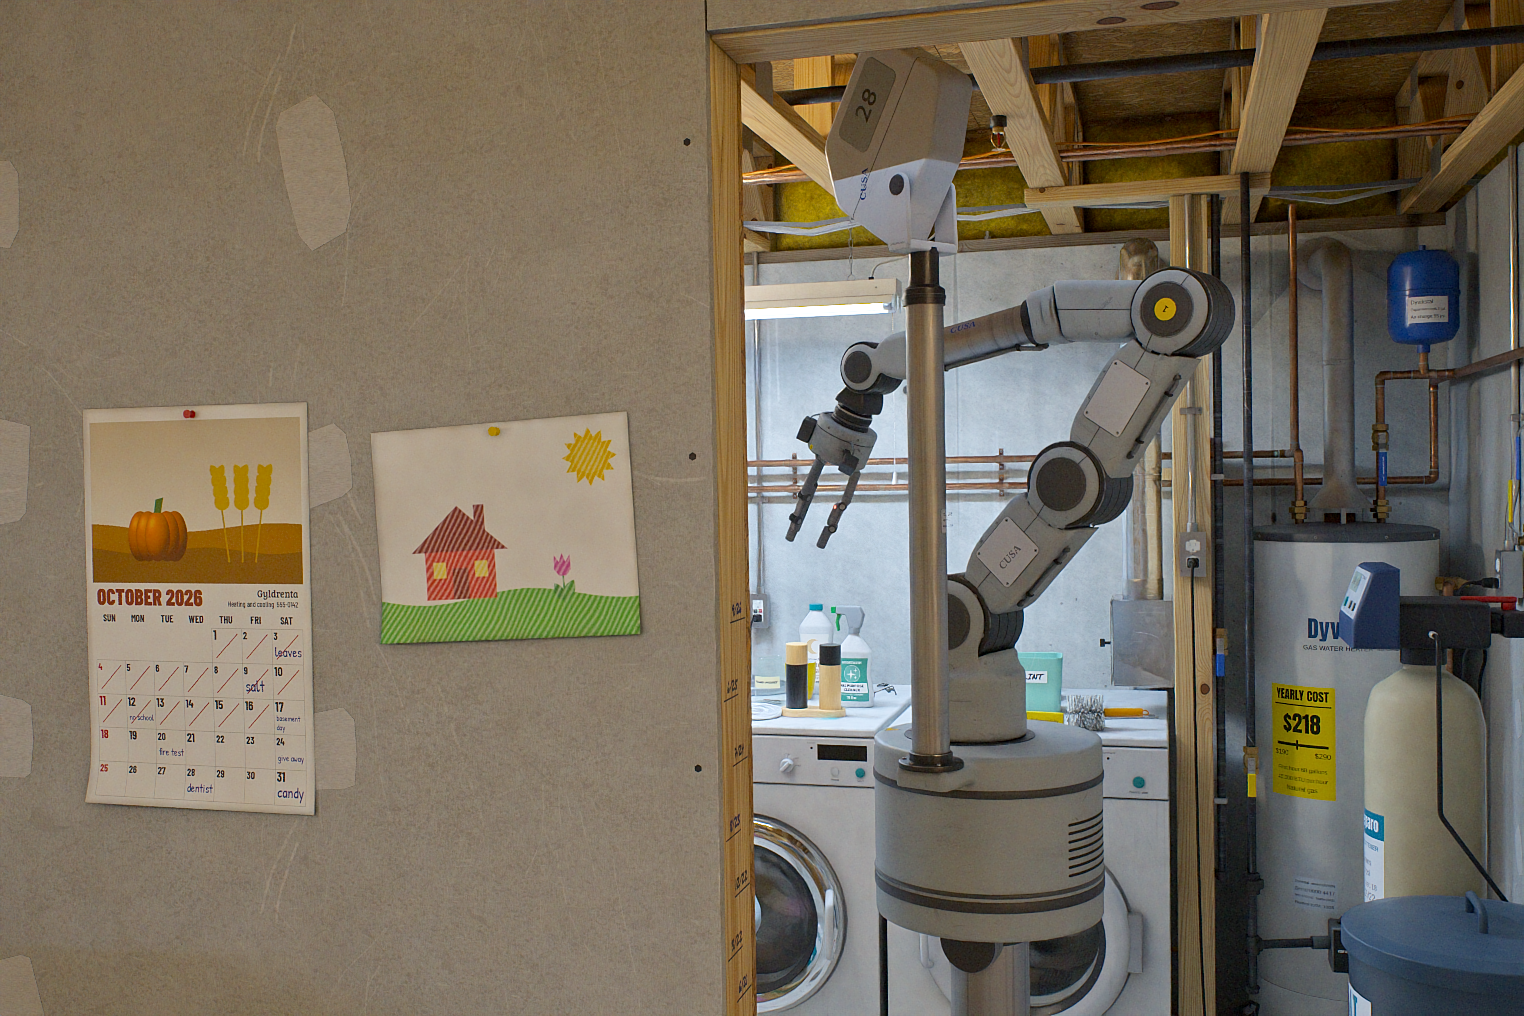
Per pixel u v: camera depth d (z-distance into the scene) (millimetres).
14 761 1601
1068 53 3666
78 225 1562
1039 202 3594
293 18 1484
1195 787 3420
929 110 1908
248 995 1525
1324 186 3844
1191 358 1955
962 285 4392
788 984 3632
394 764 1471
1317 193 4139
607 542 1400
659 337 1382
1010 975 2119
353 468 1476
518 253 1420
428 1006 1467
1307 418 4131
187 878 1542
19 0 1577
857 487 4428
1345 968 3443
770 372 4563
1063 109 3576
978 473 4391
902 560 4461
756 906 2504
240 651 1515
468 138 1433
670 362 1380
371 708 1477
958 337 2147
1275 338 4150
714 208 1386
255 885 1519
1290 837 3614
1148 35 3522
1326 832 3552
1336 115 4187
